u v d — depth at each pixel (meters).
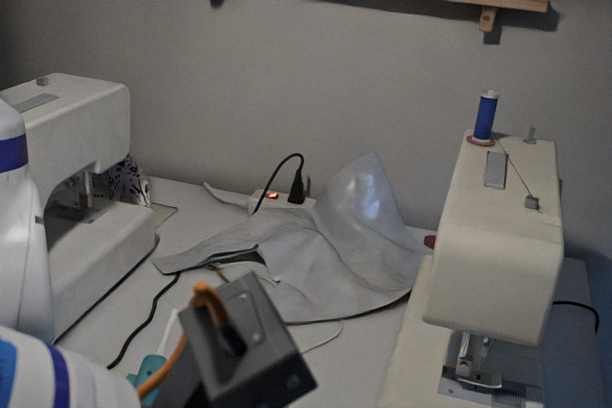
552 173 0.774
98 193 1.263
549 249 0.622
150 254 1.099
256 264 1.098
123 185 1.186
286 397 0.341
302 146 1.289
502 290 0.638
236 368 0.332
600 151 1.147
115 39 1.308
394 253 1.106
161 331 0.922
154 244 1.093
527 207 0.686
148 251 1.075
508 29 1.113
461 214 0.664
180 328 0.931
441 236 0.640
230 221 1.224
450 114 1.191
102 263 0.943
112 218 1.026
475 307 0.654
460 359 0.730
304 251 1.071
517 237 0.633
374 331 0.960
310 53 1.216
